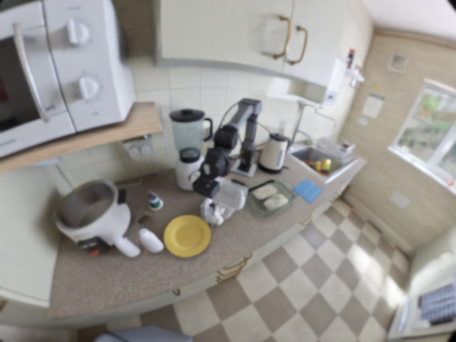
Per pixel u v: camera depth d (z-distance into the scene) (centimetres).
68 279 27.2
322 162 109.2
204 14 22.3
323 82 53.5
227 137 36.2
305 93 93.4
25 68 8.4
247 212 60.4
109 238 37.3
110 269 34.5
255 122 63.2
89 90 17.5
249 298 93.4
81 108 19.5
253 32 29.2
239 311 84.8
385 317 58.8
